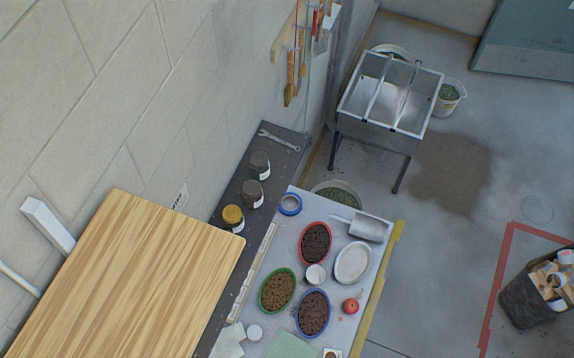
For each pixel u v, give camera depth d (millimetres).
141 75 1061
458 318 3146
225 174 1868
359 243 2364
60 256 1014
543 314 2769
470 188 3547
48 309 933
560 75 3892
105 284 954
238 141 1875
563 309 2695
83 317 927
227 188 1927
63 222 981
